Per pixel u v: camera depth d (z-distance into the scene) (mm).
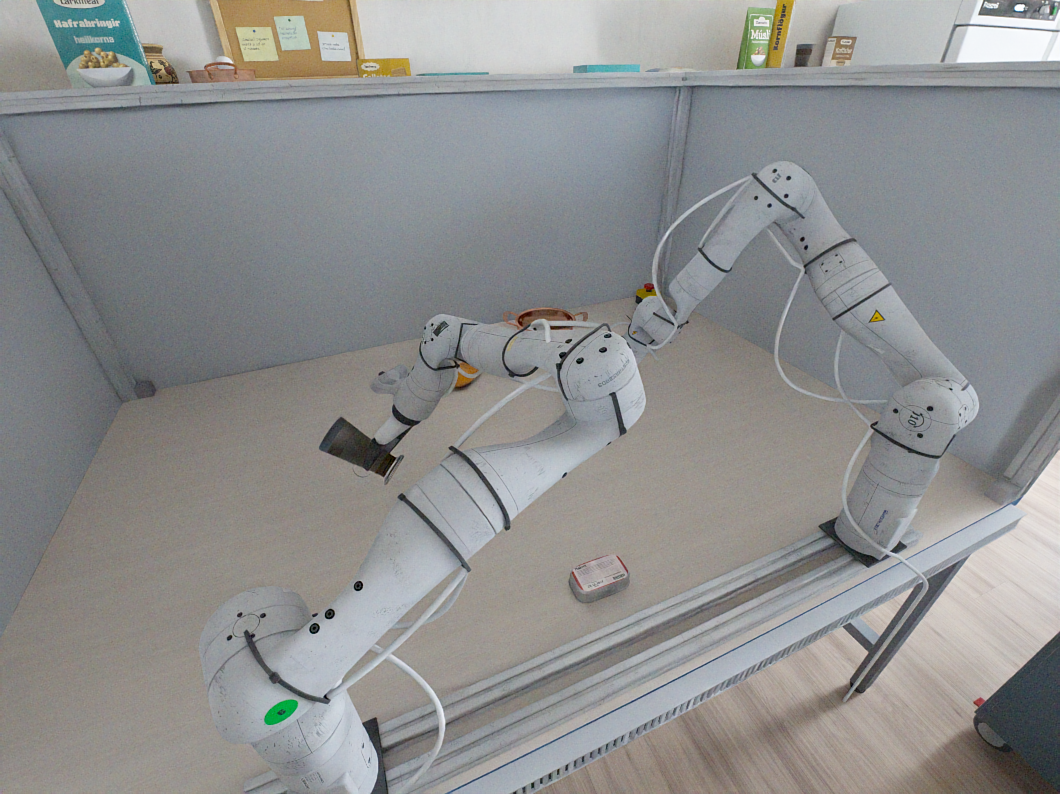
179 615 804
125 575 873
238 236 1313
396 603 421
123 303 1284
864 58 2188
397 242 1489
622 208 1736
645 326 996
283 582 856
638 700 682
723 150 1514
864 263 735
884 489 765
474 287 1665
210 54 1571
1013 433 982
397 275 1540
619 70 1762
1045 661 1097
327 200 1355
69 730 656
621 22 1982
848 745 1334
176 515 998
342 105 1257
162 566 889
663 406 1294
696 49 2151
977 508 961
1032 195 870
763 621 764
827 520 947
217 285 1353
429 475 467
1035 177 861
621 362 489
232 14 1535
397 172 1390
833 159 1200
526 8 1835
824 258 773
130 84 1303
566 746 636
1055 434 889
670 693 688
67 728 658
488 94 1379
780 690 1465
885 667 1511
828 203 1239
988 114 901
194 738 647
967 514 949
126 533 958
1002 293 947
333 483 1070
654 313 970
